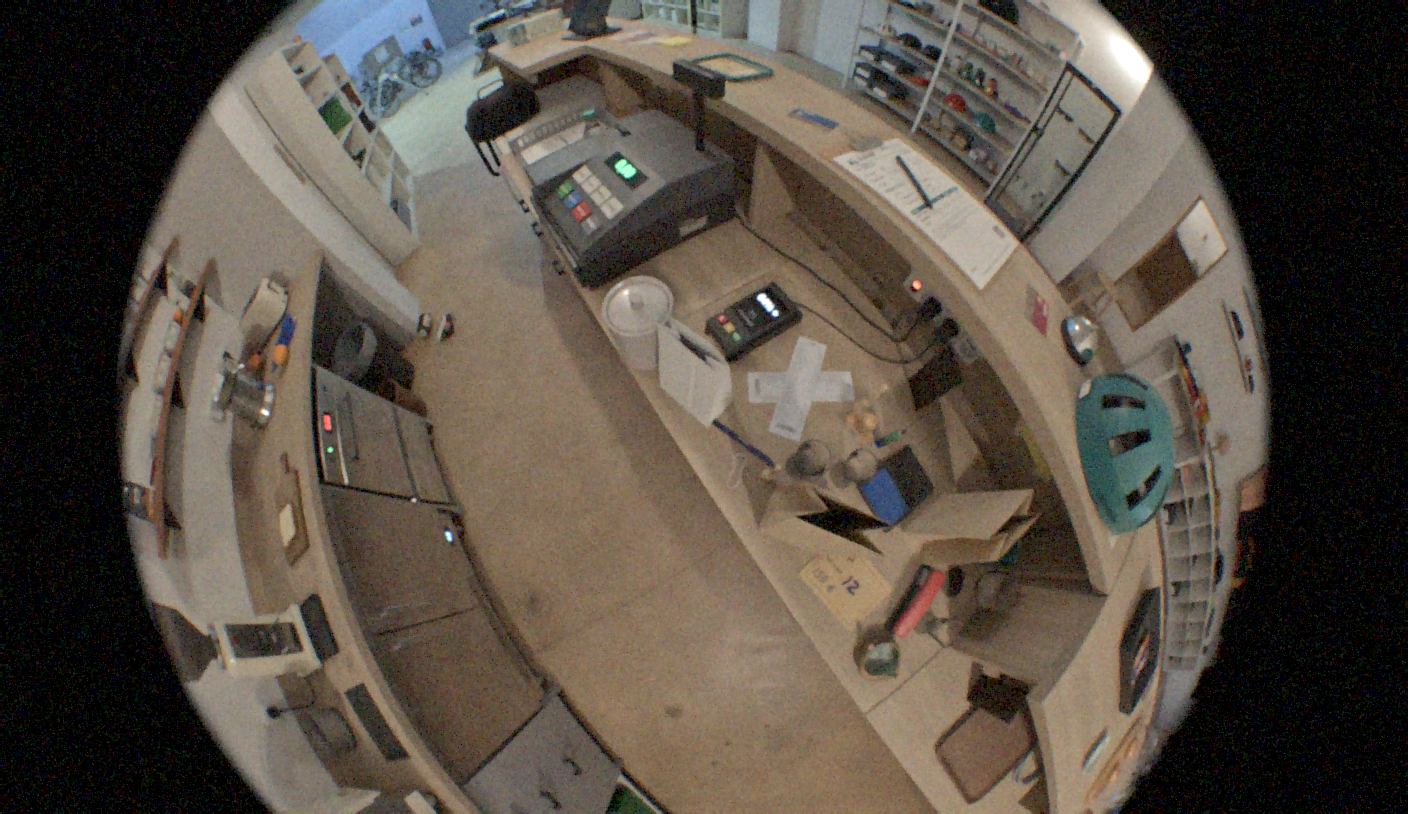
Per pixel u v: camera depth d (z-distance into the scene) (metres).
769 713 1.184
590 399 1.596
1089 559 0.283
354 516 0.738
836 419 0.662
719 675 1.249
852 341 0.703
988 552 0.378
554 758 0.807
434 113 2.908
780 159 0.622
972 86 1.377
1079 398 0.319
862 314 0.717
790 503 0.518
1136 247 0.951
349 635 0.478
